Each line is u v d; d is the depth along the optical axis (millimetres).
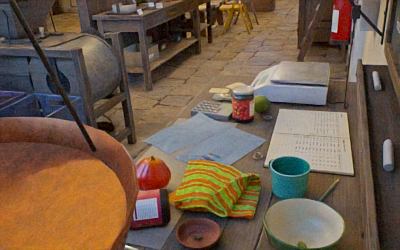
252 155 1078
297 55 5095
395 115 497
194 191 852
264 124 1259
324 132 1161
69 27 8258
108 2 4226
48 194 257
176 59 5287
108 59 2627
